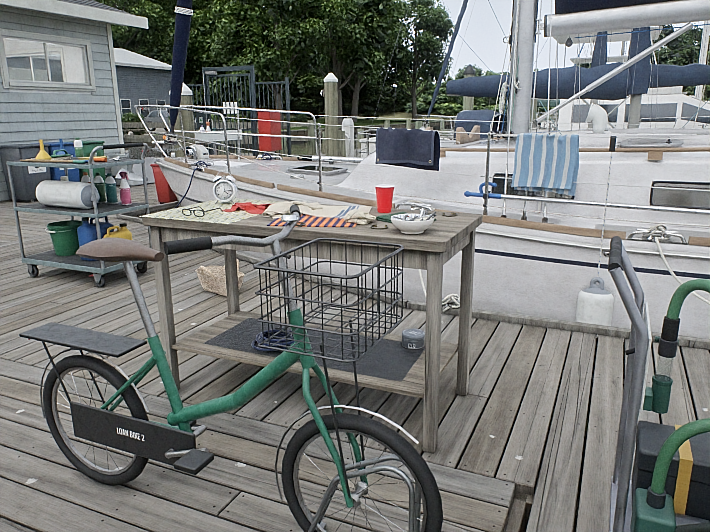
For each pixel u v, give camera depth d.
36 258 4.711
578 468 2.171
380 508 1.962
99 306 4.053
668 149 3.928
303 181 5.810
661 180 3.937
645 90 10.133
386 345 2.715
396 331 3.542
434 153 4.277
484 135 10.594
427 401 2.229
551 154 3.778
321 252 2.282
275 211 2.519
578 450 2.286
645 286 3.580
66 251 4.774
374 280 4.716
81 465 2.120
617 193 4.119
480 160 4.616
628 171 4.083
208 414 1.785
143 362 3.131
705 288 1.535
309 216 2.518
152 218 2.550
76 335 1.988
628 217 4.093
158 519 1.919
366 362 2.532
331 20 41.645
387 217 2.439
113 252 1.735
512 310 4.083
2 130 9.021
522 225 3.881
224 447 2.330
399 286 4.574
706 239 3.376
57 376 1.981
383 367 2.481
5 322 3.755
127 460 2.033
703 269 3.415
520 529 1.934
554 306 3.900
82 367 1.998
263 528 1.872
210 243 1.372
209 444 2.352
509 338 3.421
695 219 3.918
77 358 1.986
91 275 4.492
